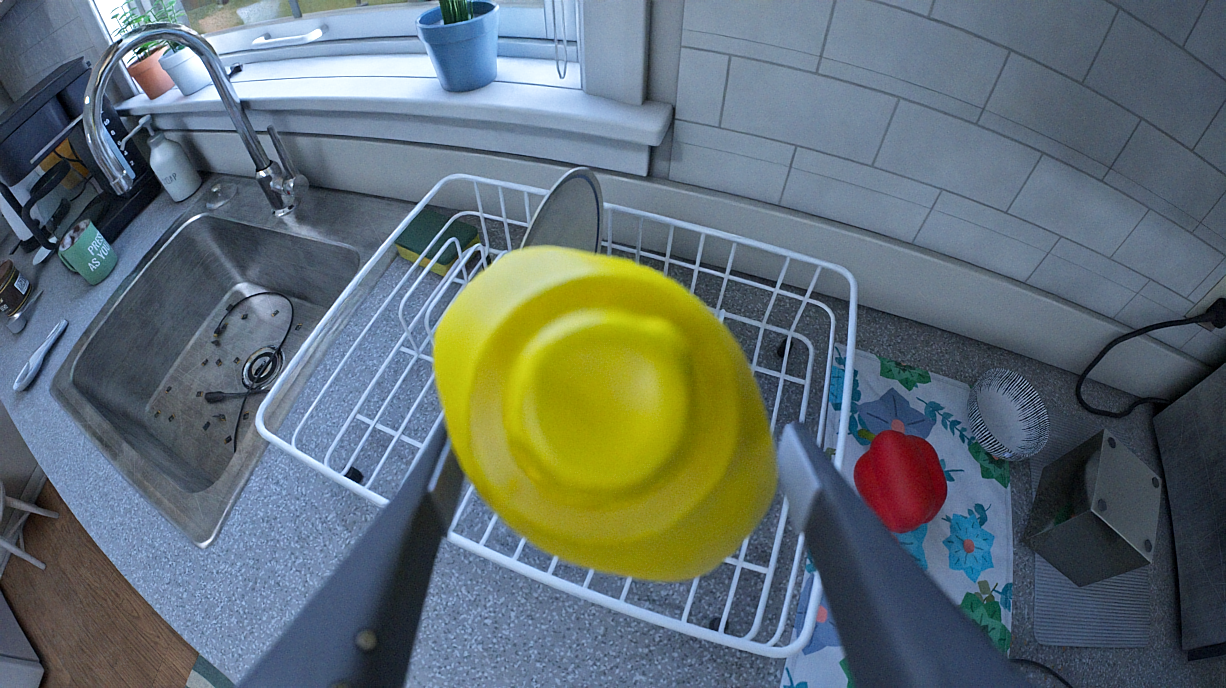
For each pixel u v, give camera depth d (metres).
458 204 0.618
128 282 0.573
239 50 0.590
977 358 0.490
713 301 0.536
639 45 0.377
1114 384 0.451
